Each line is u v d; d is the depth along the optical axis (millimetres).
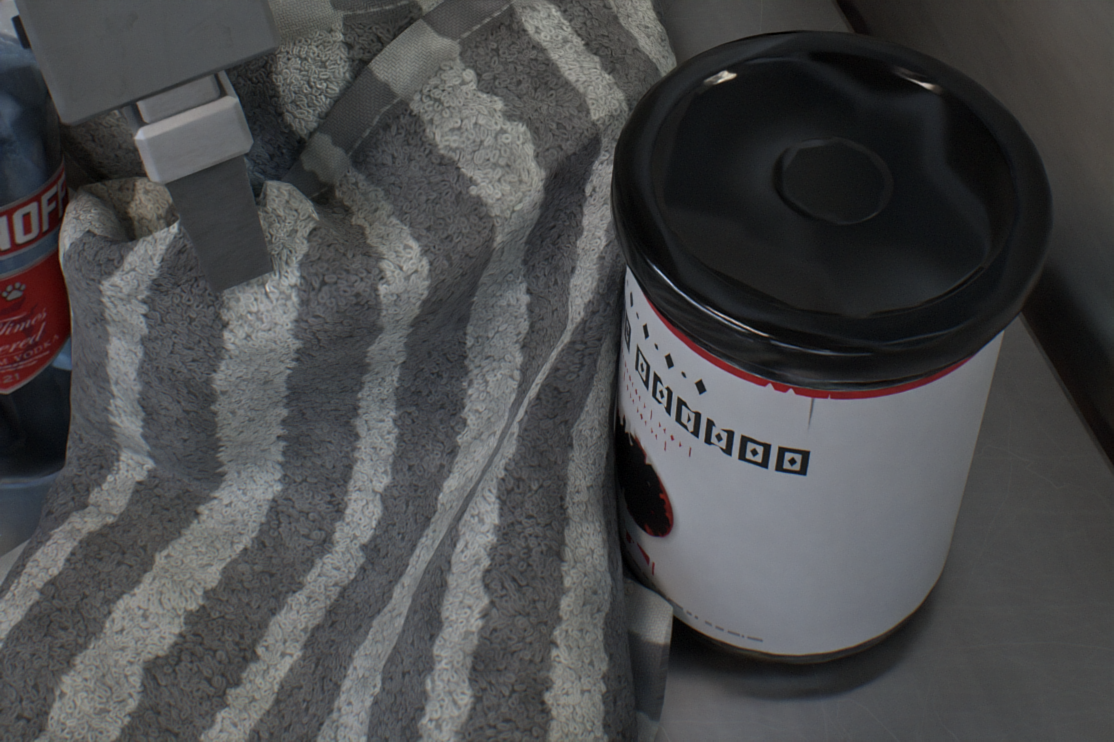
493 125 463
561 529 463
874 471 448
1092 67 559
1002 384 559
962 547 524
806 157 449
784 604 478
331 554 498
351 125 466
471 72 468
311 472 504
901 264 430
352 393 485
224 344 454
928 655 504
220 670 475
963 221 438
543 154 463
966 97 462
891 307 422
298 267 448
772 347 416
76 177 508
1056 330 608
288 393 475
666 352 446
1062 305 602
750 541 465
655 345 449
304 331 452
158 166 403
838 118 457
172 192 414
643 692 484
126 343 464
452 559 460
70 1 386
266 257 443
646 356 455
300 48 469
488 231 456
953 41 637
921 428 443
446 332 482
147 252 444
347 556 497
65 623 475
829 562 468
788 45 471
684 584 487
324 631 485
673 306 426
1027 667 502
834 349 414
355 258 450
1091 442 547
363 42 472
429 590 462
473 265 460
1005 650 505
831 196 441
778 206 440
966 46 629
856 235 435
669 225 434
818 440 439
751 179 445
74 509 508
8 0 502
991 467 541
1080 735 491
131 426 489
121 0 389
